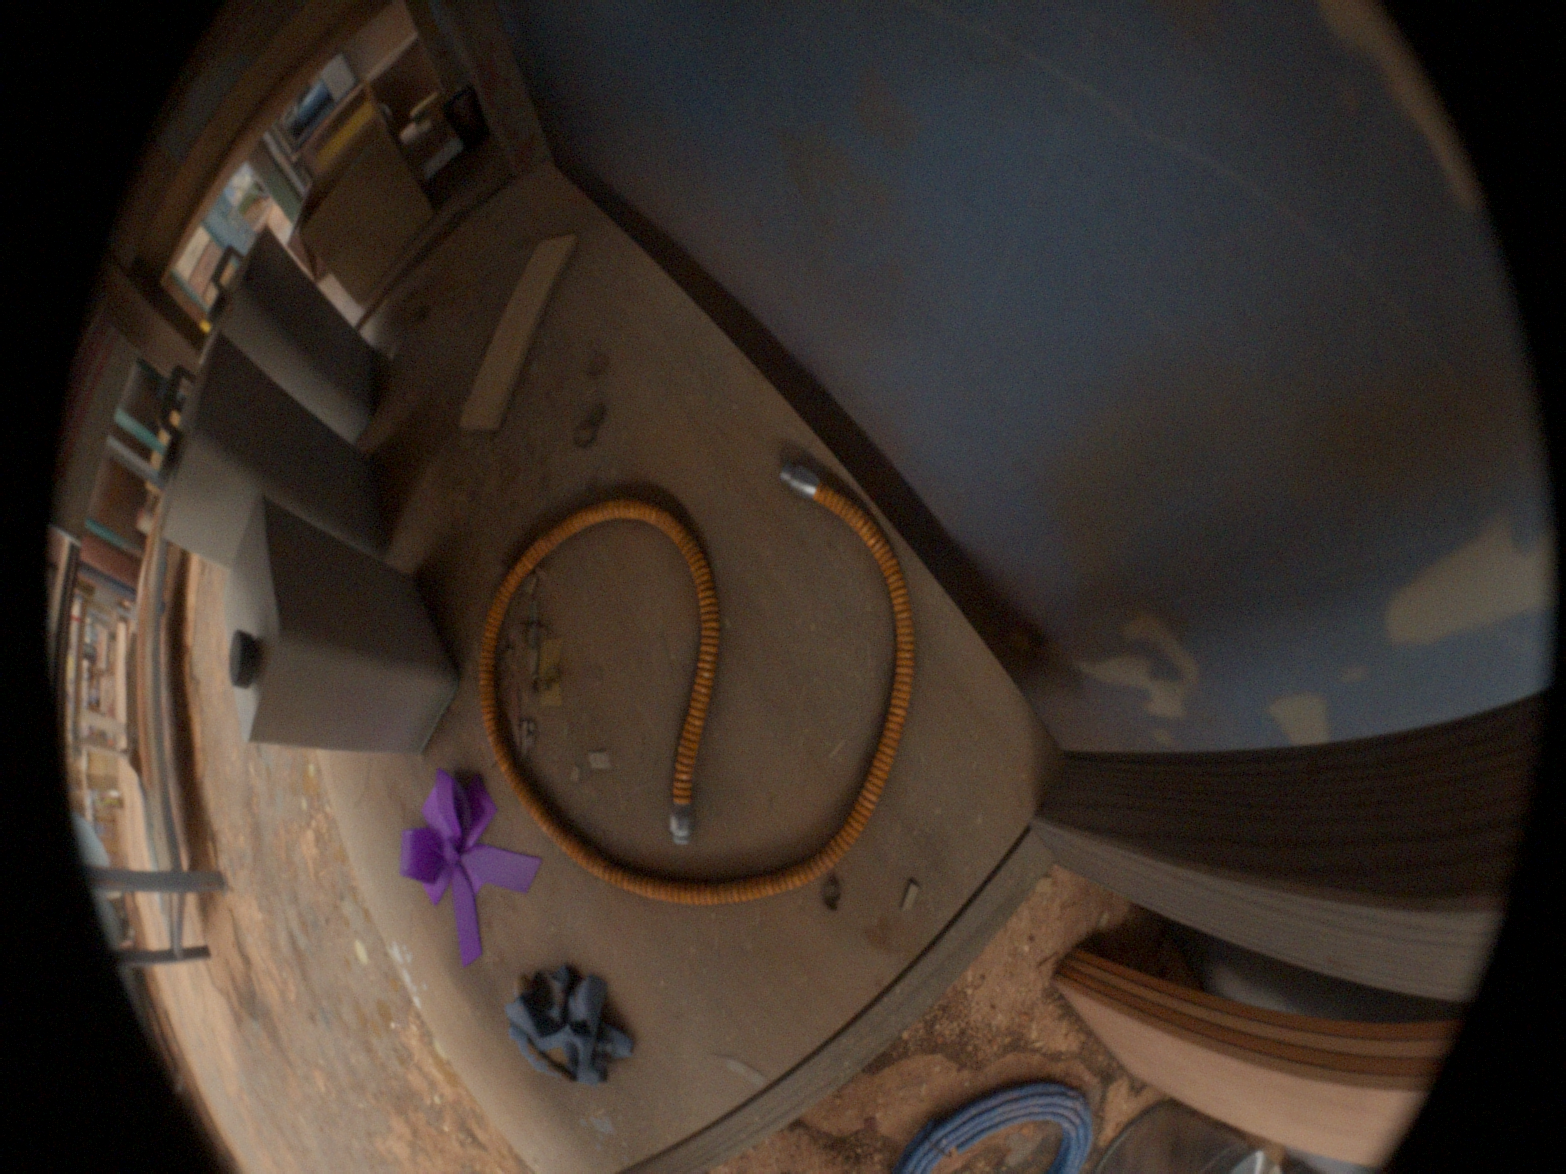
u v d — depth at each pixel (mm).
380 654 255
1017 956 479
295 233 418
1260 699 196
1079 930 480
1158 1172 243
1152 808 206
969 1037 457
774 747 345
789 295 442
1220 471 168
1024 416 284
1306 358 95
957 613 368
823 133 253
